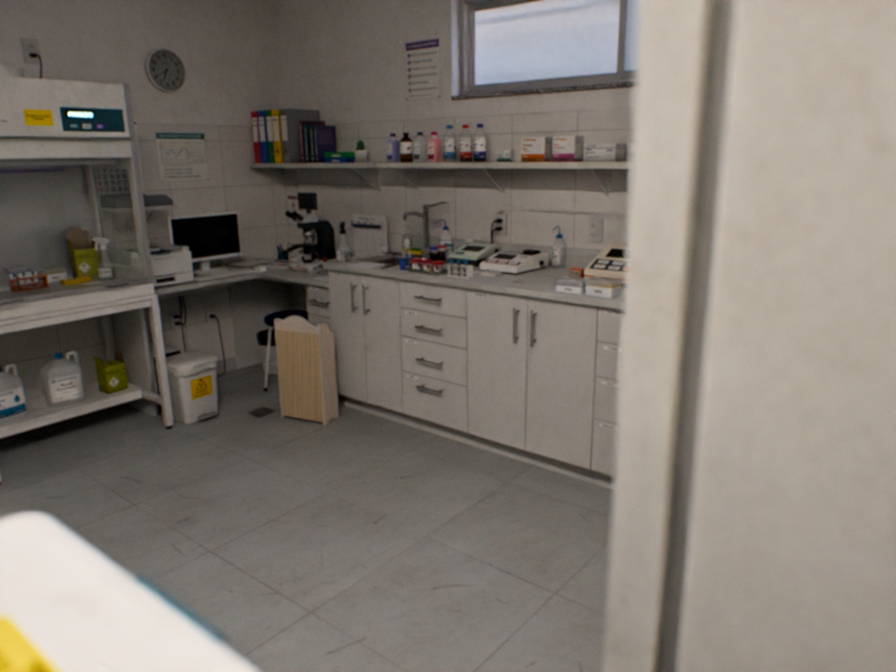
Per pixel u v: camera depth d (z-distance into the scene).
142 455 3.552
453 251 4.164
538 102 3.617
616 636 0.583
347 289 3.877
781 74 0.417
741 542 0.495
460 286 3.313
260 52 4.747
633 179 0.490
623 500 0.551
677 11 0.447
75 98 3.248
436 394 3.607
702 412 0.494
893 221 0.397
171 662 0.409
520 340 3.191
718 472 0.495
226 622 2.270
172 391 3.947
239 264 4.714
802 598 0.476
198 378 3.945
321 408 3.886
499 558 2.607
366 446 3.624
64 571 0.501
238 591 2.431
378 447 3.609
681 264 0.481
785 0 0.408
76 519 2.931
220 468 3.392
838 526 0.451
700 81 0.451
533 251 3.585
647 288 0.500
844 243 0.415
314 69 4.624
